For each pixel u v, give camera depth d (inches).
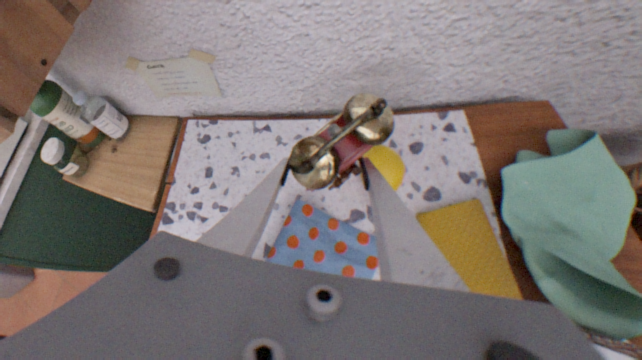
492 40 3.58
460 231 3.54
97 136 21.81
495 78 4.20
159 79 15.40
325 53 8.74
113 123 19.63
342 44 7.93
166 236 2.17
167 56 13.28
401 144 7.39
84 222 25.29
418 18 5.18
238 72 12.15
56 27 6.43
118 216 29.79
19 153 21.02
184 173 14.67
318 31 8.04
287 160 5.09
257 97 13.39
